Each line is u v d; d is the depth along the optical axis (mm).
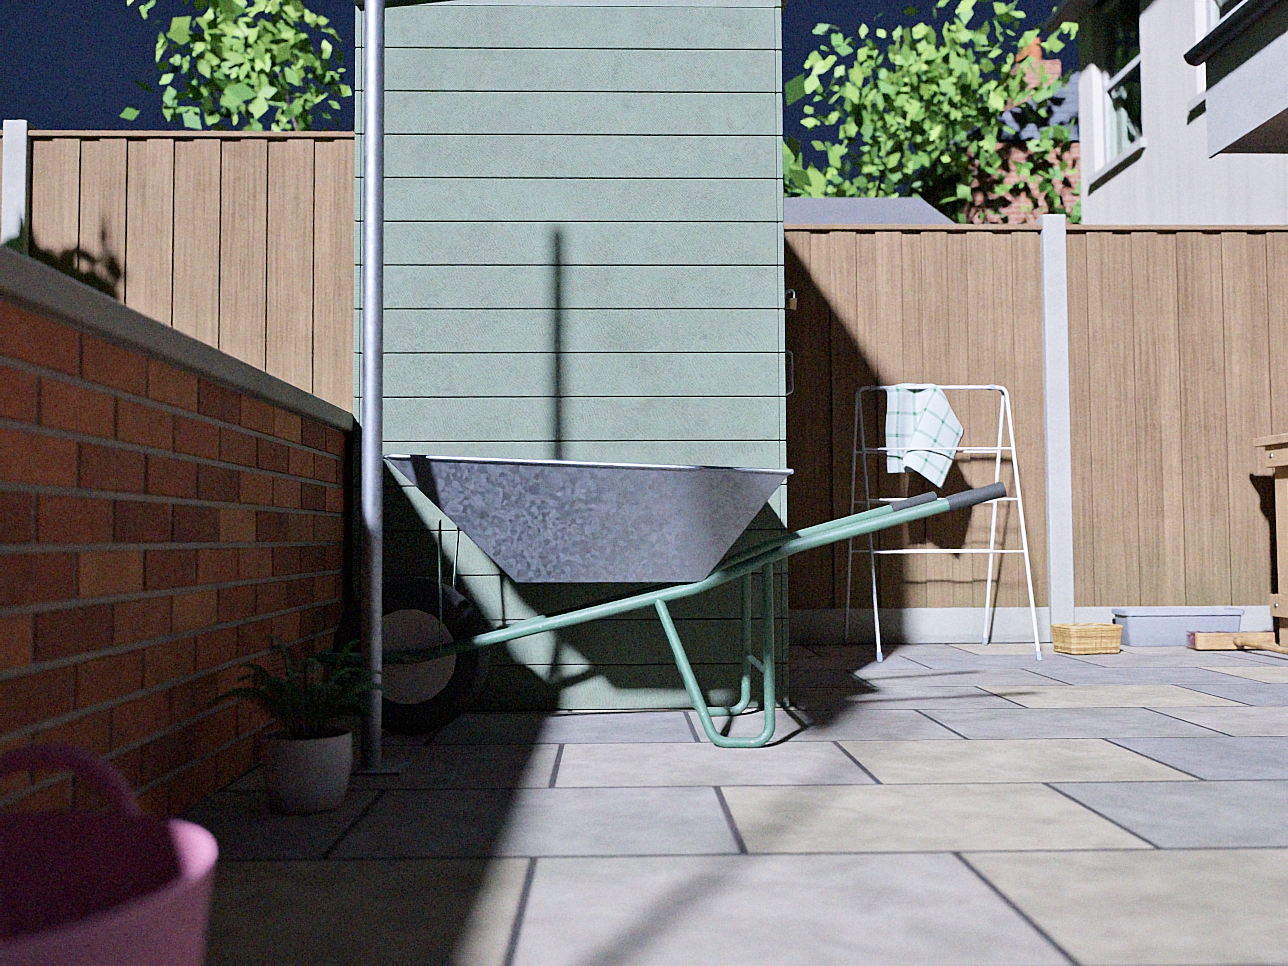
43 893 906
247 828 1846
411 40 3166
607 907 1444
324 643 2901
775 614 3119
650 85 3177
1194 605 5013
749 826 1843
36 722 1451
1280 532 4741
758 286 3159
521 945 1311
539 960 1264
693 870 1602
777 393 3147
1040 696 3312
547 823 1869
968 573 5005
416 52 3165
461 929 1365
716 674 3107
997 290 5066
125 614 1716
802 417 5007
